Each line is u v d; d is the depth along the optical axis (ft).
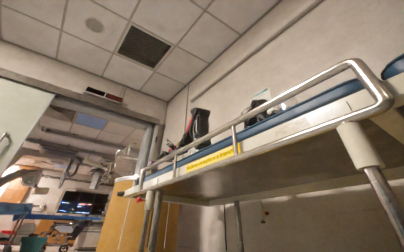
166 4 6.877
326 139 1.710
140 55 9.469
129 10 7.078
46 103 7.712
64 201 19.647
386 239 2.532
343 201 3.072
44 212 22.564
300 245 3.299
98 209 20.533
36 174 16.616
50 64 8.897
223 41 8.158
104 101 9.105
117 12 7.148
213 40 8.125
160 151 9.818
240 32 7.779
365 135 0.980
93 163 18.659
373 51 3.615
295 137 1.266
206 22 7.437
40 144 17.115
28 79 7.658
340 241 2.904
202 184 3.256
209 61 9.116
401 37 3.326
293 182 3.058
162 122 10.907
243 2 6.772
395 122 1.217
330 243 2.989
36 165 23.559
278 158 2.138
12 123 6.751
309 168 2.431
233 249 4.289
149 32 7.839
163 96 11.473
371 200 2.814
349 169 2.444
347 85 1.336
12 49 8.266
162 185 2.487
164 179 2.686
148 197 2.638
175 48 8.509
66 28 7.735
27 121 7.036
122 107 9.470
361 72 1.095
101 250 4.271
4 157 6.181
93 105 9.038
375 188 0.859
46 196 23.390
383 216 2.647
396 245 2.432
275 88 5.248
